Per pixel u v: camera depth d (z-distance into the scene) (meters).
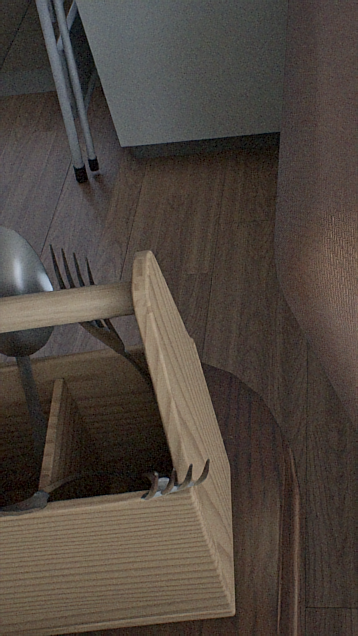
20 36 2.565
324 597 1.220
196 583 0.414
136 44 1.764
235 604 0.445
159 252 1.791
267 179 1.897
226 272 1.713
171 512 0.369
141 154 2.026
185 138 1.921
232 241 1.775
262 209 1.829
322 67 0.484
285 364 1.523
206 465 0.307
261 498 0.485
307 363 1.517
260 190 1.874
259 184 1.890
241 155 1.975
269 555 0.461
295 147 0.452
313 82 0.481
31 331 0.416
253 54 1.758
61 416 0.422
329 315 0.406
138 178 1.982
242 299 1.653
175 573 0.407
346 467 1.357
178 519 0.373
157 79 1.819
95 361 0.426
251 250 1.746
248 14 1.697
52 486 0.381
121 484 0.498
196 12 1.703
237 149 1.993
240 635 0.434
